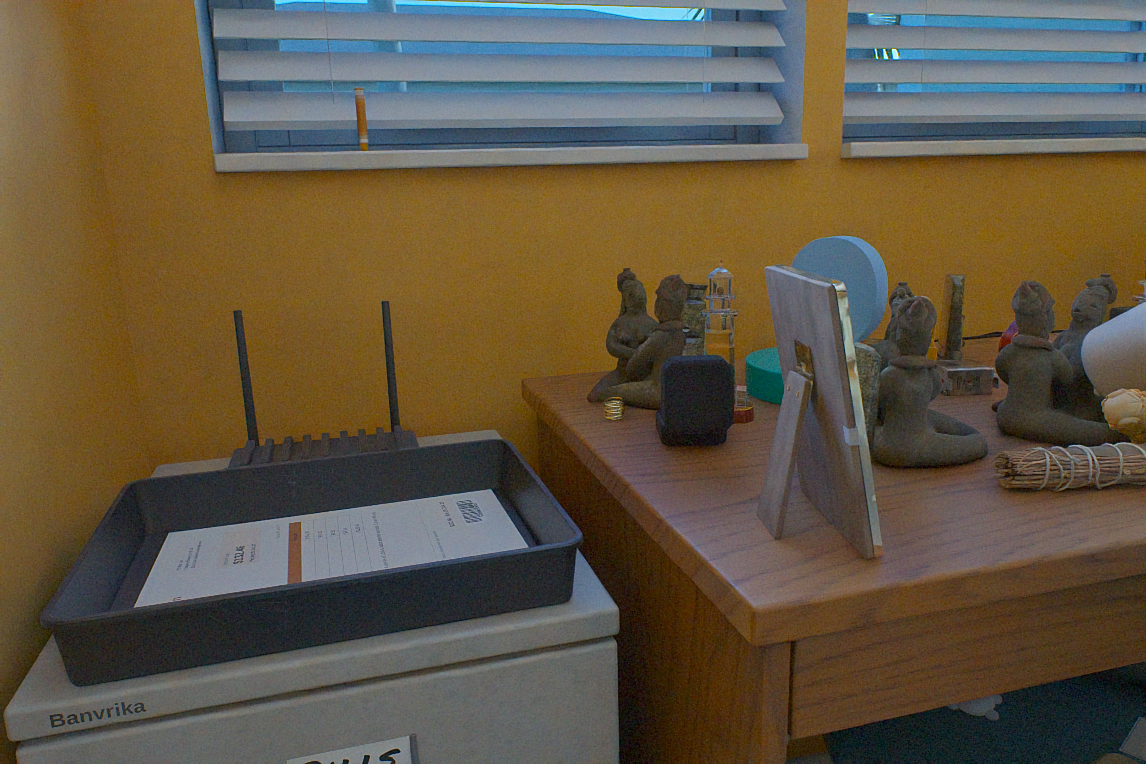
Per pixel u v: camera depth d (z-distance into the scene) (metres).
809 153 1.108
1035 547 0.522
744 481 0.650
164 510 0.731
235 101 0.951
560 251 1.044
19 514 0.584
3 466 0.565
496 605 0.574
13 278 0.614
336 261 0.973
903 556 0.515
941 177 1.171
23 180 0.653
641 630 0.701
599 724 0.601
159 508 0.729
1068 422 0.702
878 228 1.161
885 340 0.737
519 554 0.561
